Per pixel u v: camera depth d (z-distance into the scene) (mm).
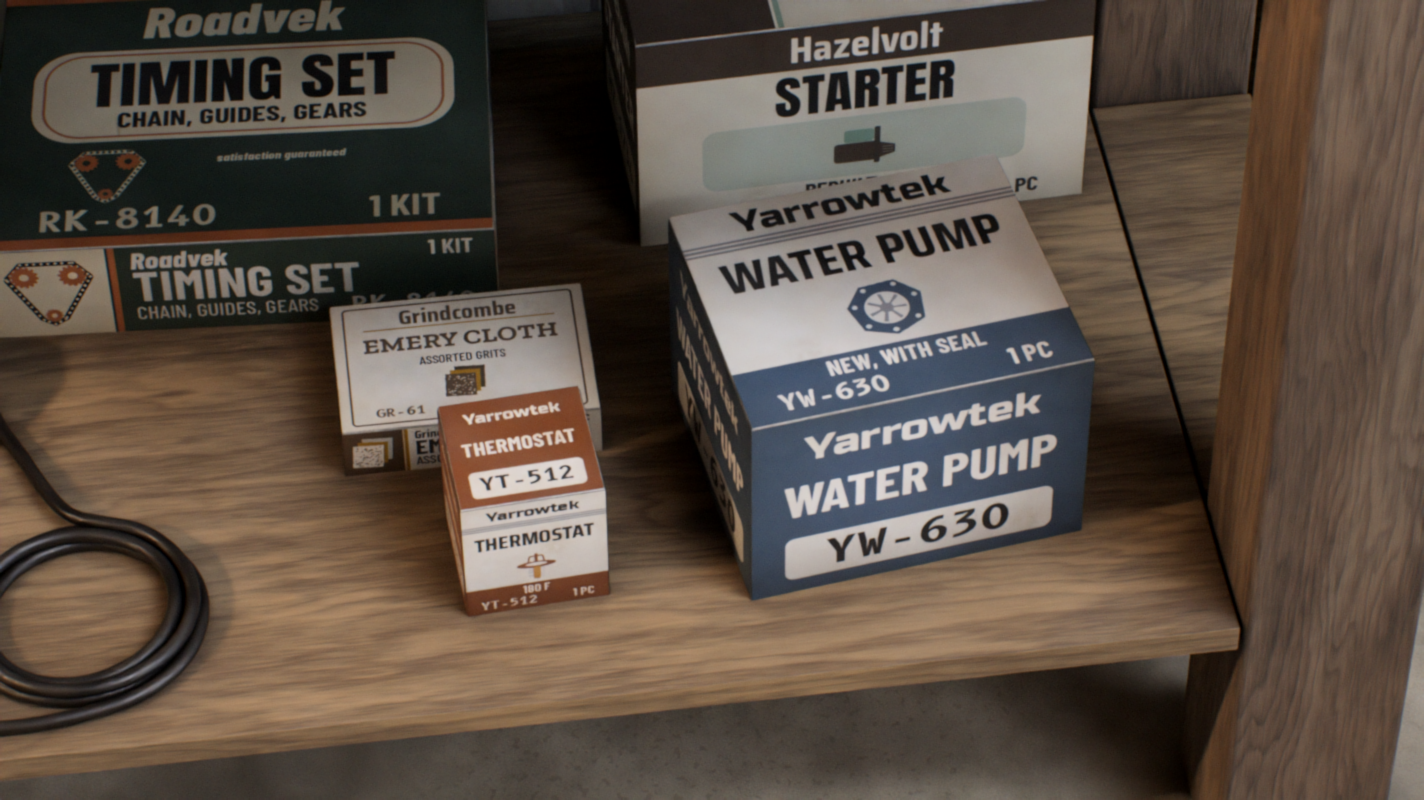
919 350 1995
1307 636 2042
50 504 2079
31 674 2005
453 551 2068
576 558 2025
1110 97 2297
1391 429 1943
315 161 2180
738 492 2022
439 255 2155
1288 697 2074
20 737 1987
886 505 2023
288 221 2148
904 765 2229
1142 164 2265
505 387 2105
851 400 1971
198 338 2176
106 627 2036
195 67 2233
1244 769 2110
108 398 2145
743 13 2138
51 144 2190
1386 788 2137
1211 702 2130
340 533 2078
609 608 2042
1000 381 1983
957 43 2157
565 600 2045
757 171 2198
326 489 2100
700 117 2164
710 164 2188
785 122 2176
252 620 2038
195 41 2247
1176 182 2255
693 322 2049
